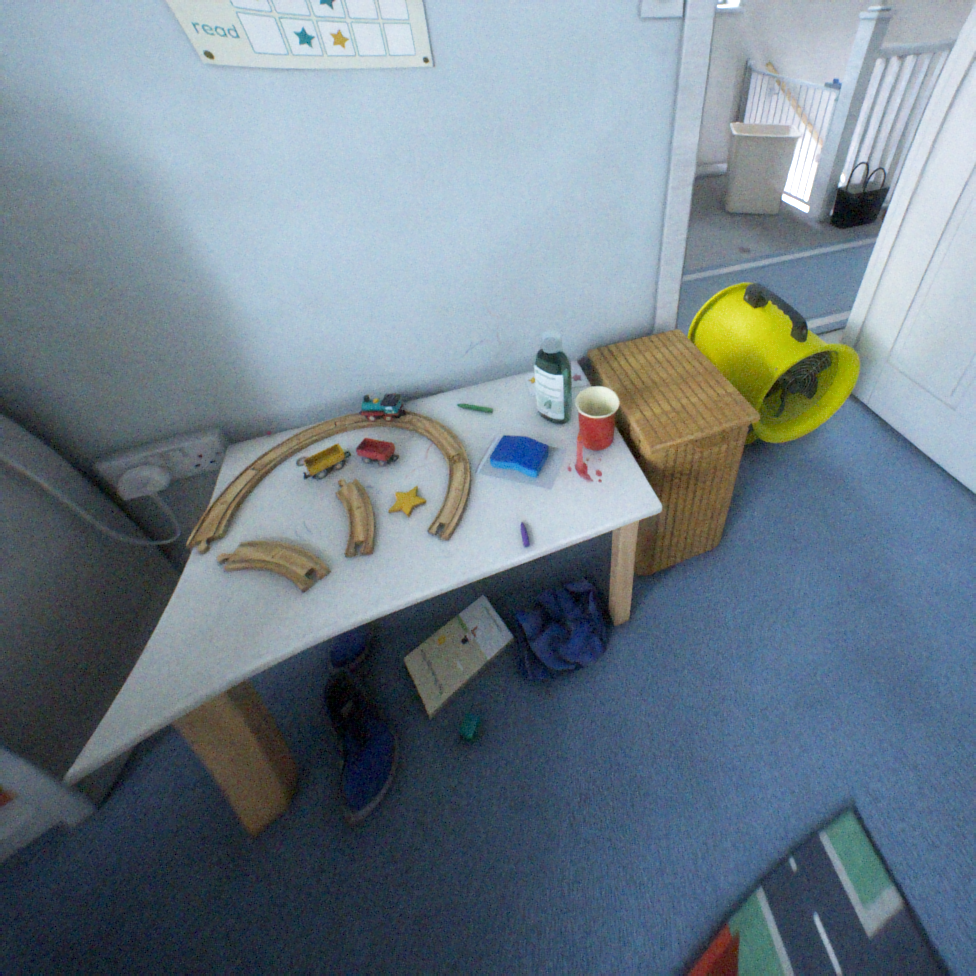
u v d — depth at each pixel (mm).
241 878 972
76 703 987
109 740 713
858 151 3053
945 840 1006
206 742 821
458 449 1030
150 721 717
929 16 3457
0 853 1042
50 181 780
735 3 3331
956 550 1389
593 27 914
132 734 713
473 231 1030
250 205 860
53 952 983
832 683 1128
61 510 954
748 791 998
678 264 1266
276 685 1126
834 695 1112
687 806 980
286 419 1097
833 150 2982
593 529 901
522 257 1103
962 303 1440
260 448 1043
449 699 1084
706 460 1119
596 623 1151
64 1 709
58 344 886
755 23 3413
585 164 1045
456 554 859
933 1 3431
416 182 939
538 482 981
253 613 789
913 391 1637
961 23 3310
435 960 900
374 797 972
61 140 762
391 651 1158
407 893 932
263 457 1013
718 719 1068
